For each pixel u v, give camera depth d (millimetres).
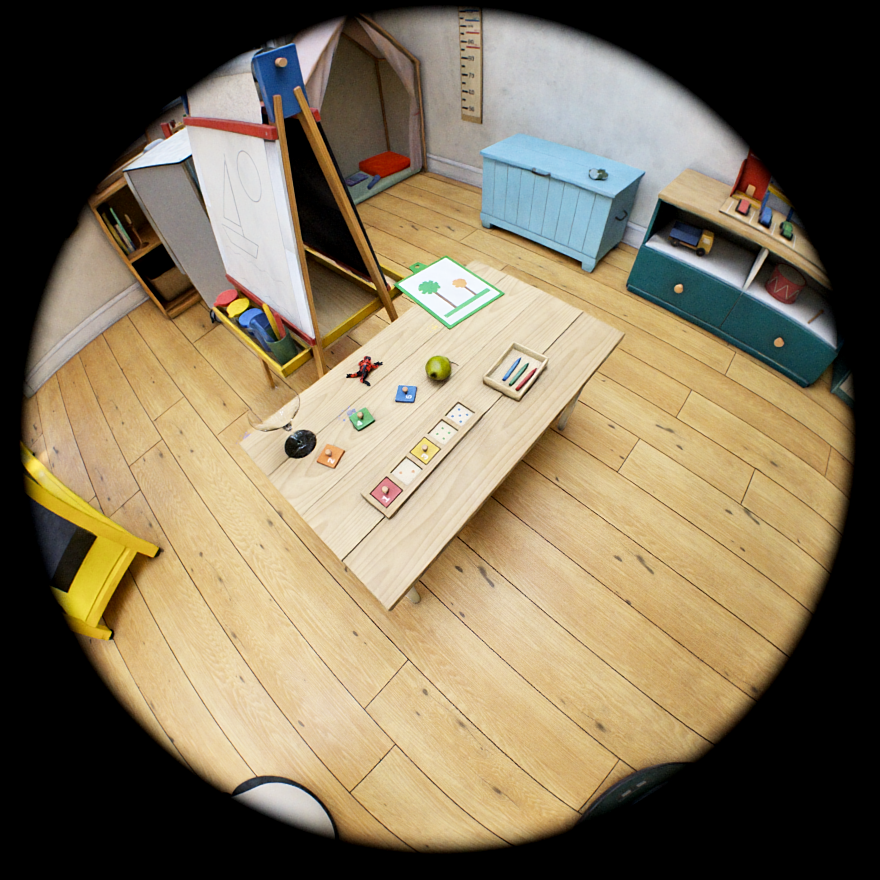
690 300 1642
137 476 1440
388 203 2473
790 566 1087
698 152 1494
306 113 644
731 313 1534
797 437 1343
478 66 1892
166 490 1398
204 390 1666
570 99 1729
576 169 1690
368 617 1124
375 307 1172
